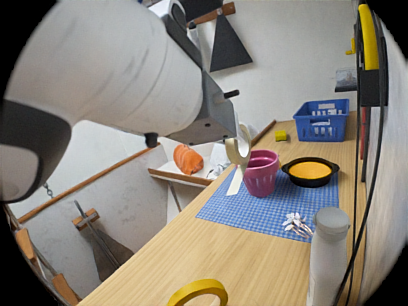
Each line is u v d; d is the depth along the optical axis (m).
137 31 0.091
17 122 0.071
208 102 0.175
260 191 0.603
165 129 0.145
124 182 1.362
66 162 1.353
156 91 0.111
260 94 1.294
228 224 0.543
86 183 1.146
